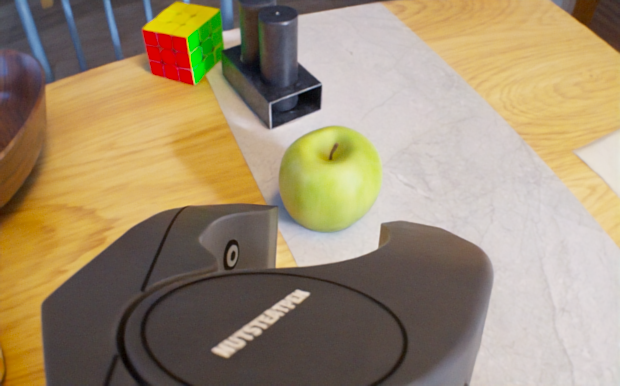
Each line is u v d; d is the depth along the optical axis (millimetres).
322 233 358
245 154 405
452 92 480
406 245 109
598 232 375
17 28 1953
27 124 309
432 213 377
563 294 335
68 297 67
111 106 439
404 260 99
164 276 80
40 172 379
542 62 540
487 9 615
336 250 350
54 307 63
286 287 82
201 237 101
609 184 414
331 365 61
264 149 410
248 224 131
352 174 312
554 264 352
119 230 347
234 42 516
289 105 437
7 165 297
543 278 343
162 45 438
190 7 457
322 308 76
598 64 555
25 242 330
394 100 464
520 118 465
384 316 75
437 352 65
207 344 62
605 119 480
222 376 55
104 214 356
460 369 69
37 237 335
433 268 96
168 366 56
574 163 429
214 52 474
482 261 103
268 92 411
